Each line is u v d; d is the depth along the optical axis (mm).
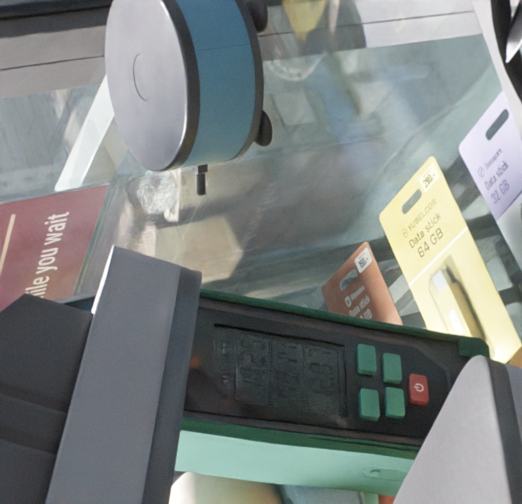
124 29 607
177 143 580
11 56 1040
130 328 85
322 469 448
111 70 629
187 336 86
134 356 83
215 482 471
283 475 450
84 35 1054
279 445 436
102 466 74
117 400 79
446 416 102
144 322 86
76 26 1042
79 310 92
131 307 87
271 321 469
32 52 1047
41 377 84
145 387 81
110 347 83
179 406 80
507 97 390
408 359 474
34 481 76
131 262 91
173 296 90
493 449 89
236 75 573
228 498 466
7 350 86
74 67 1093
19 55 1043
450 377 473
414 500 103
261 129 601
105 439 75
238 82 574
